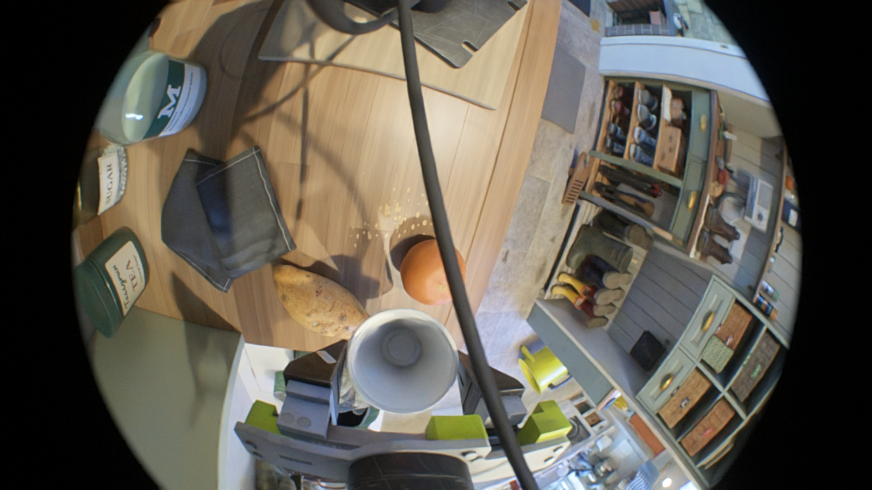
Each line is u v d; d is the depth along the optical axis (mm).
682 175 985
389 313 157
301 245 228
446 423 94
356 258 252
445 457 78
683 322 940
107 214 97
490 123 232
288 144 185
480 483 1389
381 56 165
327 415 93
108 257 81
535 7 177
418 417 2050
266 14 113
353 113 193
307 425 84
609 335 1463
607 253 1272
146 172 123
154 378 110
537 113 240
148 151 115
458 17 155
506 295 1644
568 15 897
